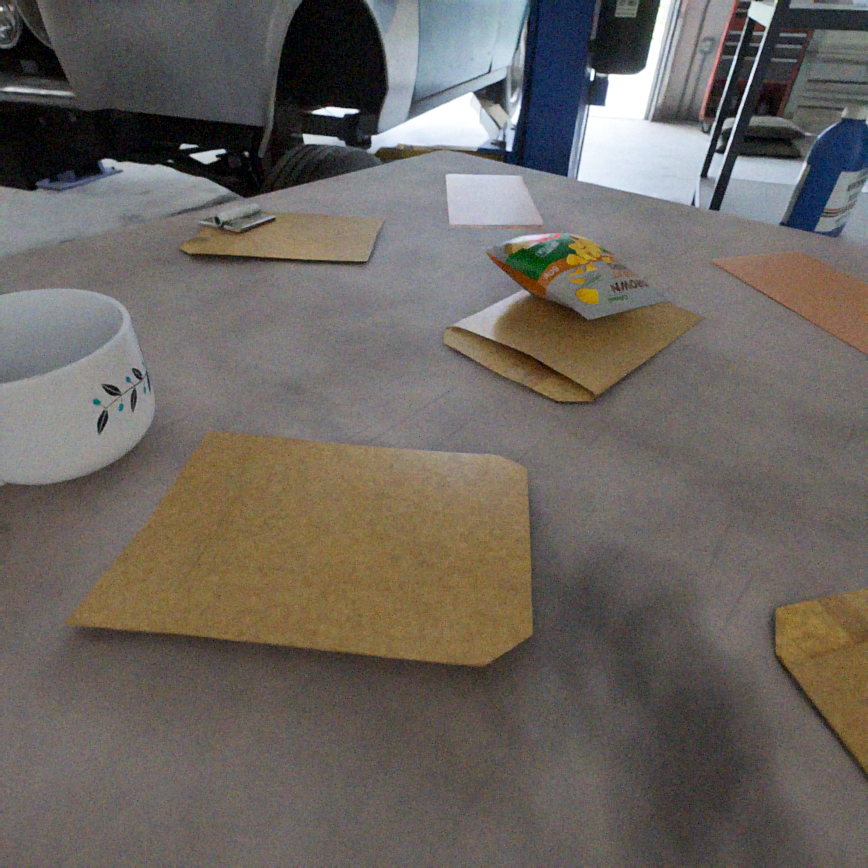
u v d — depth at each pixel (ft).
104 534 0.960
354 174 2.774
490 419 1.235
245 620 0.803
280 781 0.670
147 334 1.497
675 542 0.972
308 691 0.755
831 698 0.750
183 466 1.097
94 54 3.478
